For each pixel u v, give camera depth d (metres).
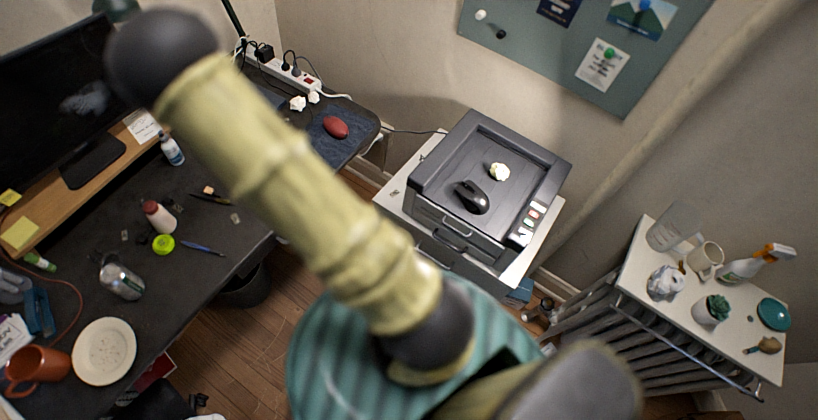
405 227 1.212
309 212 0.331
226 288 1.607
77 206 0.888
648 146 0.857
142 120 1.040
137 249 0.934
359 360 0.524
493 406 0.328
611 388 0.292
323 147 1.141
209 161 0.311
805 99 0.641
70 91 0.793
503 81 1.094
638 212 1.128
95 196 1.001
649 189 1.042
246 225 0.997
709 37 0.669
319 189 0.335
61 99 0.786
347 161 1.135
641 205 1.101
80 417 0.715
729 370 0.983
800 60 0.606
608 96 0.909
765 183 0.797
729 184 0.861
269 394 1.438
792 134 0.693
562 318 1.479
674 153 0.909
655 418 1.468
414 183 1.024
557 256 1.553
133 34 0.253
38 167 0.827
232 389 1.432
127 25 0.255
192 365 1.460
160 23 0.259
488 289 1.191
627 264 1.018
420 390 0.508
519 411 0.281
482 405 0.366
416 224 1.169
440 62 1.179
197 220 0.992
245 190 0.312
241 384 1.454
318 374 0.510
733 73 0.686
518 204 1.054
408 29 1.149
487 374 0.818
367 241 0.355
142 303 0.864
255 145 0.307
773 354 0.902
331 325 0.547
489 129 1.134
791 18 0.576
